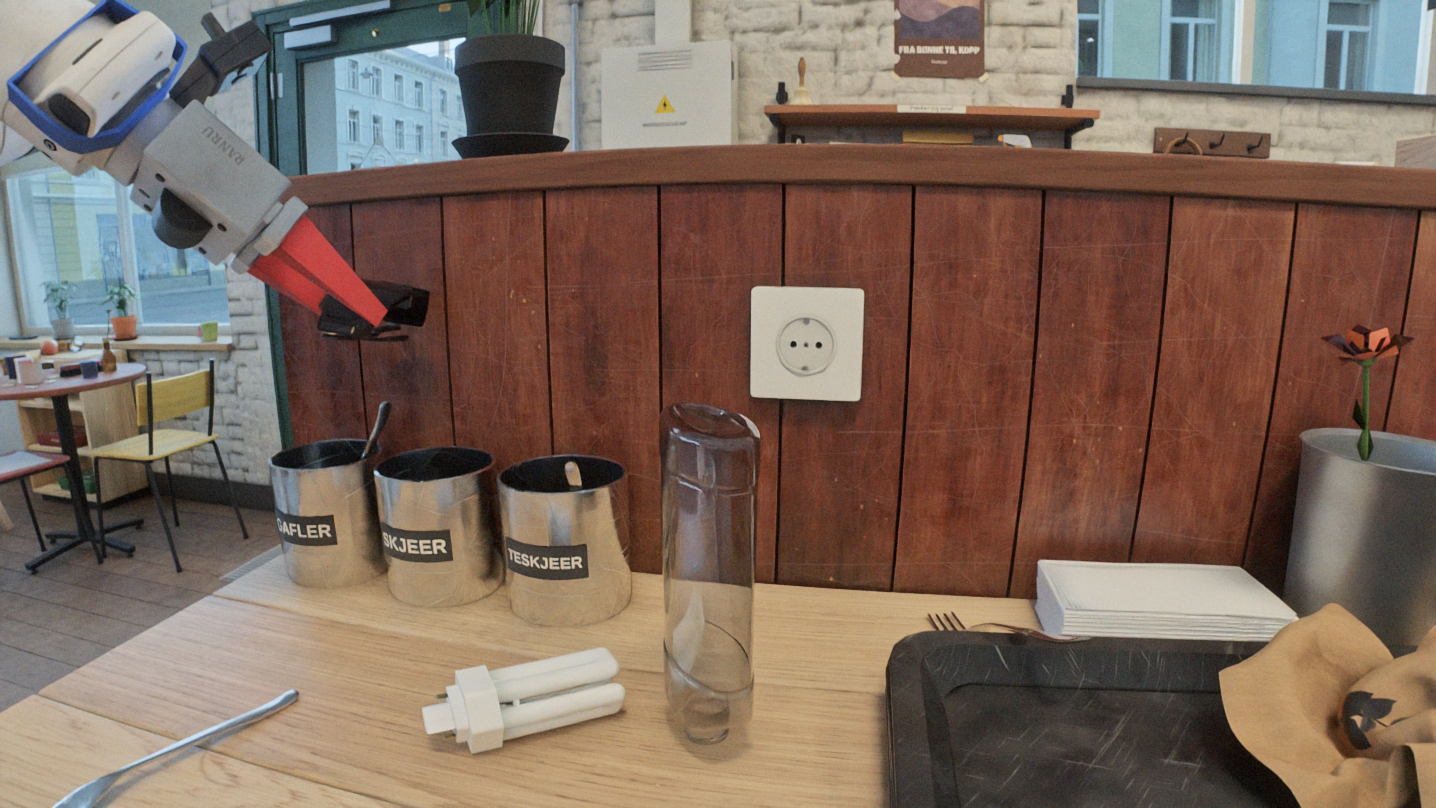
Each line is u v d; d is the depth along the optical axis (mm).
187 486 3332
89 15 339
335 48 2691
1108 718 371
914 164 516
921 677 395
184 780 347
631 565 639
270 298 2976
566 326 604
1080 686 401
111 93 316
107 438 3154
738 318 573
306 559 575
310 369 669
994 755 349
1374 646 332
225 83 424
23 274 3714
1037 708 386
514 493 520
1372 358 366
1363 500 402
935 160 512
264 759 370
